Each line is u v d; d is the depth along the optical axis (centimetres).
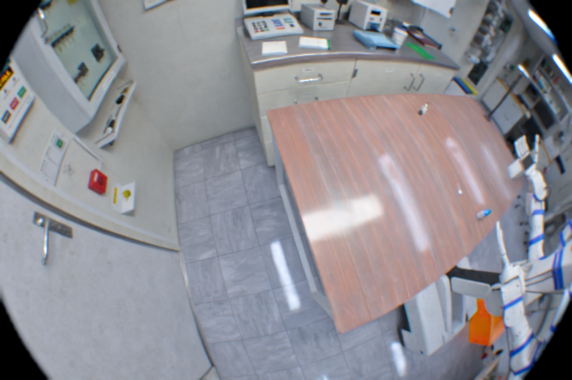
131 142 88.7
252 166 147.6
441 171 55.8
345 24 83.2
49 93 21.3
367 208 50.8
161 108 111.9
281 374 84.1
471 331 77.3
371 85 86.9
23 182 15.0
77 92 32.0
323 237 47.8
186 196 137.5
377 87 89.1
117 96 72.9
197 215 131.3
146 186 99.2
